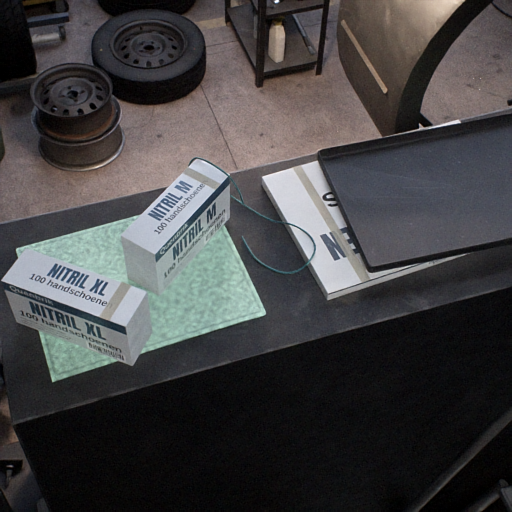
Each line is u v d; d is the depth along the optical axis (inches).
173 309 56.17
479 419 76.57
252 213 61.86
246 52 181.52
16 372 53.18
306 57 179.86
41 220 60.96
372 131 171.87
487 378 69.70
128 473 61.60
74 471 58.47
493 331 62.98
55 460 56.31
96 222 60.97
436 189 62.36
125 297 50.95
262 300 56.99
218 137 169.84
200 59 175.27
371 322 56.13
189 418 58.06
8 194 158.86
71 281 51.61
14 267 52.18
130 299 50.86
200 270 58.26
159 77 170.21
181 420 57.90
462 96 178.91
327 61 185.29
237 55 185.91
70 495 61.18
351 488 80.08
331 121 173.48
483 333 62.70
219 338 55.02
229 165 165.04
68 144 157.08
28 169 162.99
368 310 56.69
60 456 56.11
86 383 52.77
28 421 51.29
